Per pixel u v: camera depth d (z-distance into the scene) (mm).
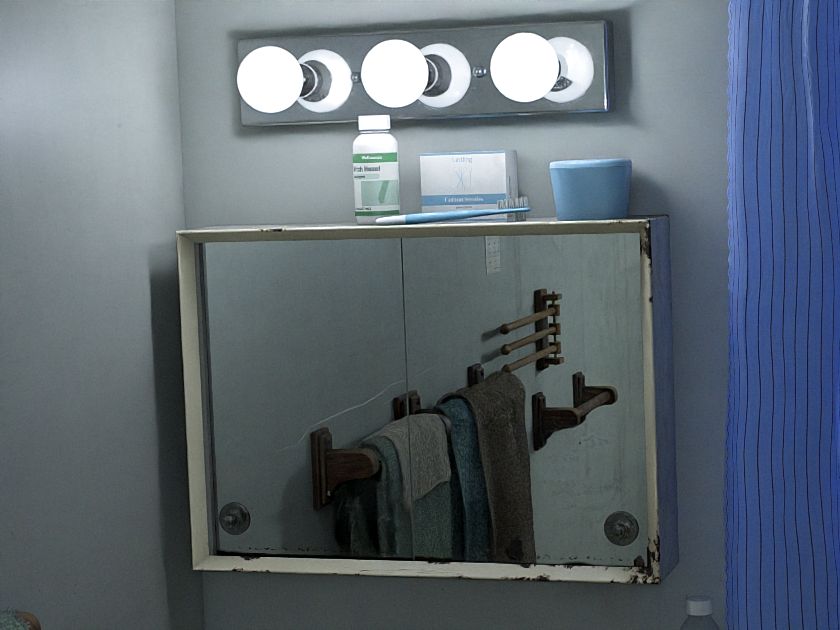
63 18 2434
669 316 2547
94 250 2503
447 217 2535
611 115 2564
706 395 2561
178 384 2727
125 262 2582
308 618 2751
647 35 2541
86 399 2479
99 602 2506
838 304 2415
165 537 2684
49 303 2394
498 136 2610
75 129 2459
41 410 2373
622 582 2491
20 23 2336
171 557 2701
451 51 2577
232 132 2719
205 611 2796
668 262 2545
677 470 2581
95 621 2495
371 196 2569
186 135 2739
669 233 2553
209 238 2623
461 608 2684
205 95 2726
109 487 2534
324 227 2567
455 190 2574
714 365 2554
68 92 2444
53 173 2406
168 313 2700
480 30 2563
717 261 2541
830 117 2390
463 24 2611
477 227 2507
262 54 2529
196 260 2640
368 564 2600
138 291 2616
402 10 2633
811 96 2420
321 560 2623
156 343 2665
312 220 2697
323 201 2689
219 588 2786
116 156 2561
